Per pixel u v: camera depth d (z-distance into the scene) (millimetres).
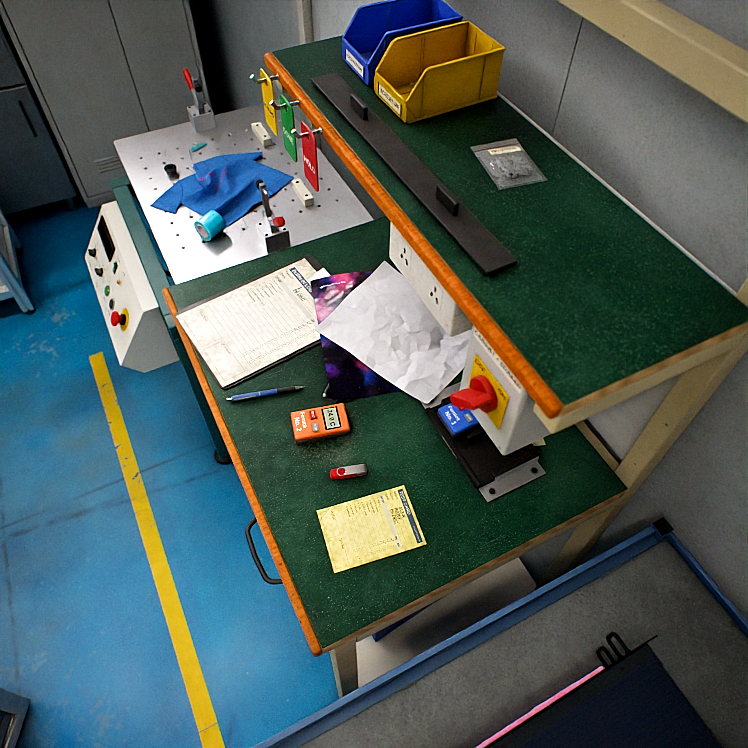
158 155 1671
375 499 992
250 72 2404
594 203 785
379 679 824
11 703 1478
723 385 843
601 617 885
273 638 1667
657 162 808
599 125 875
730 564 960
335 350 1166
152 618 1697
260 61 2233
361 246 1354
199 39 2866
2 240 2397
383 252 1343
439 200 770
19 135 2374
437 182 797
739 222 732
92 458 1994
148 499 1909
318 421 1057
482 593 1551
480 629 865
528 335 652
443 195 757
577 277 705
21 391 2150
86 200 2706
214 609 1712
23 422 2074
